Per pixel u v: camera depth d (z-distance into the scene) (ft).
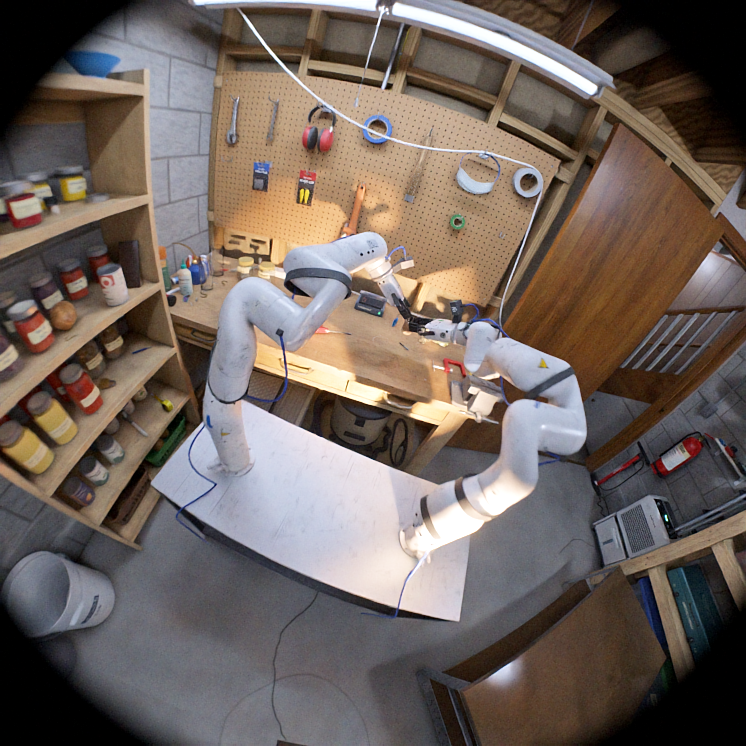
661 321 5.781
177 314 3.020
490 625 3.483
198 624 2.583
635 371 6.479
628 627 2.436
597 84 1.306
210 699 1.903
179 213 3.294
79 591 1.726
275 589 3.327
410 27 2.025
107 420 2.169
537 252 3.858
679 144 1.928
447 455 6.143
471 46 2.077
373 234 2.149
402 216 3.548
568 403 1.447
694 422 4.194
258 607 3.053
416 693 2.540
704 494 3.429
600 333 3.852
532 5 1.490
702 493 3.481
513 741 1.412
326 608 3.314
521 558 4.555
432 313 4.983
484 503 1.467
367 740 1.947
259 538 2.085
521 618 3.609
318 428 4.888
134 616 2.293
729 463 3.103
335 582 1.986
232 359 1.518
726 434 3.335
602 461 6.470
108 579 2.444
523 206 3.109
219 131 2.940
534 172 2.663
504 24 1.142
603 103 2.003
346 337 3.588
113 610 2.214
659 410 5.040
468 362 2.395
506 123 2.543
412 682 2.664
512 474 1.296
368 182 3.304
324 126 2.857
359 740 1.934
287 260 1.601
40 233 1.036
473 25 1.274
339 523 2.402
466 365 2.409
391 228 3.689
